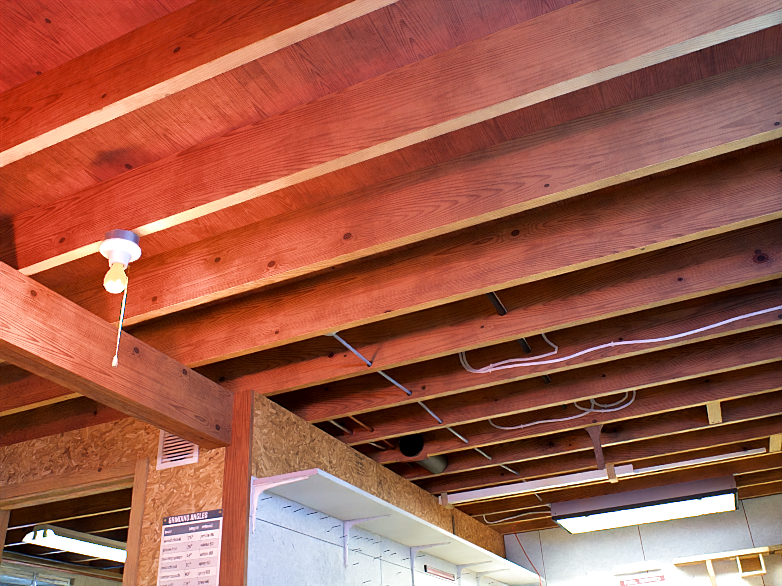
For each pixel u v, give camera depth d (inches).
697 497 189.01
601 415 146.86
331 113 75.63
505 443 169.34
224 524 112.39
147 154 83.77
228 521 112.33
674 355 130.05
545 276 94.56
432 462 166.16
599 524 210.85
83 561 261.76
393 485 167.20
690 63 75.76
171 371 109.03
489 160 84.84
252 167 77.02
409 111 71.06
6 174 85.32
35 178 86.27
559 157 80.95
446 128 69.29
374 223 87.84
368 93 74.65
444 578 182.49
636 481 199.15
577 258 92.55
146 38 66.72
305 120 76.84
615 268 107.28
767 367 137.61
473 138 84.42
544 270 93.76
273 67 73.50
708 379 141.23
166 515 117.67
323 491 120.40
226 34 61.46
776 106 72.69
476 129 83.11
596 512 197.89
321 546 130.17
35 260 86.04
